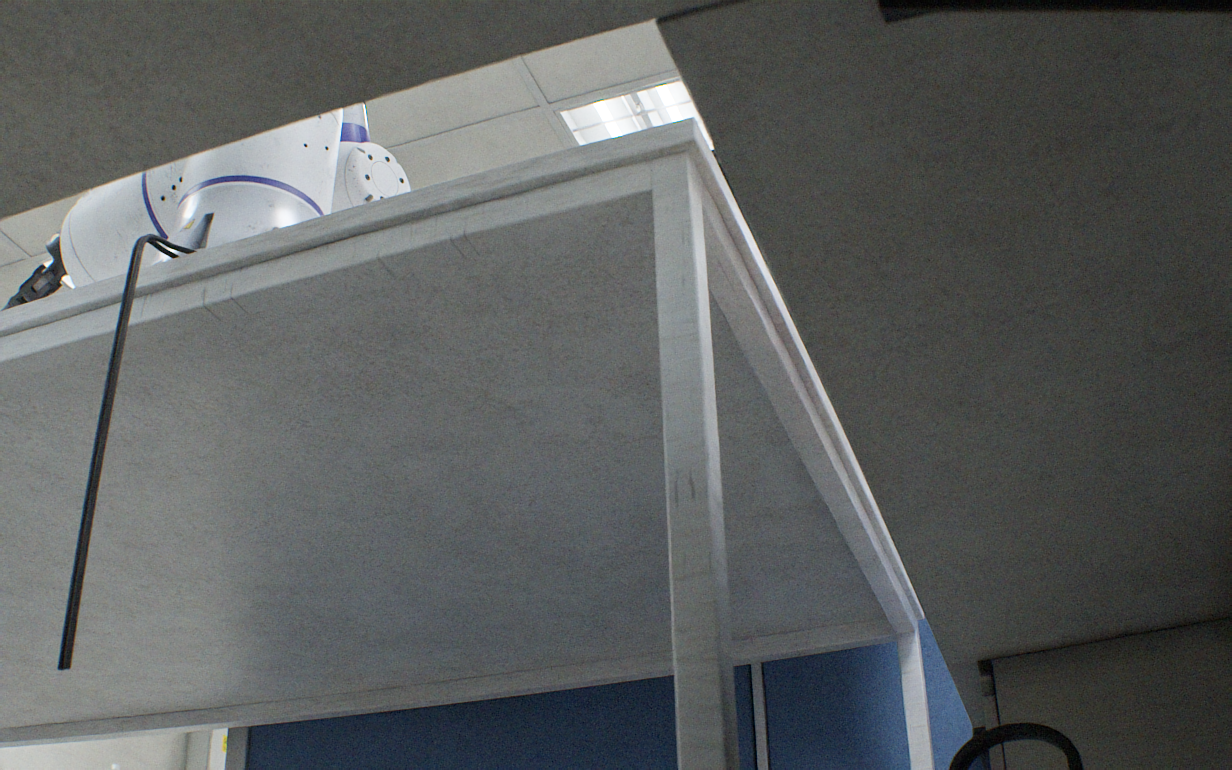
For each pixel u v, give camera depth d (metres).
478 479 1.542
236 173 1.279
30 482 1.527
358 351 1.298
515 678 2.136
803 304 0.953
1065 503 1.261
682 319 0.977
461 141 3.685
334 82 0.743
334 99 0.755
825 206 0.856
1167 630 1.597
